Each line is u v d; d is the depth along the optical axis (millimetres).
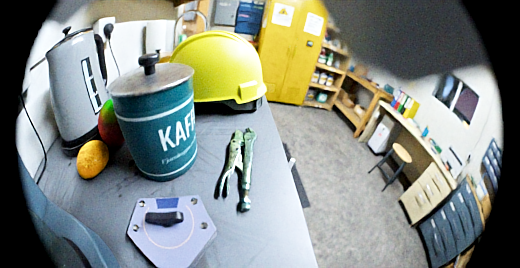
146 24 478
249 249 134
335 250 838
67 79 83
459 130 651
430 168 856
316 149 1773
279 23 1702
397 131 1625
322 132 2114
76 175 113
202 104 349
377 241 866
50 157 86
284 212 178
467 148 494
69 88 93
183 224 124
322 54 2132
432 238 569
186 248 105
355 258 766
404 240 811
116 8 229
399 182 1516
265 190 201
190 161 196
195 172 200
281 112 2340
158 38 510
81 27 117
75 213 73
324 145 1870
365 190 1354
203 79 263
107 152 160
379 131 1790
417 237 791
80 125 134
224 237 140
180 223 123
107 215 105
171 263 88
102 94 181
